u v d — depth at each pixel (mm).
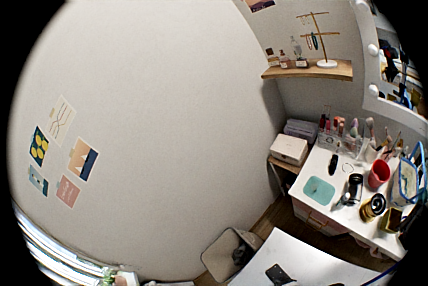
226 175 662
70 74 154
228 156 627
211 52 409
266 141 772
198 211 634
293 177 968
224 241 861
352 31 125
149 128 388
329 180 425
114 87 276
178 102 416
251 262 433
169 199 514
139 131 371
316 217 493
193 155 517
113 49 221
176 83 388
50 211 154
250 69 535
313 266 274
